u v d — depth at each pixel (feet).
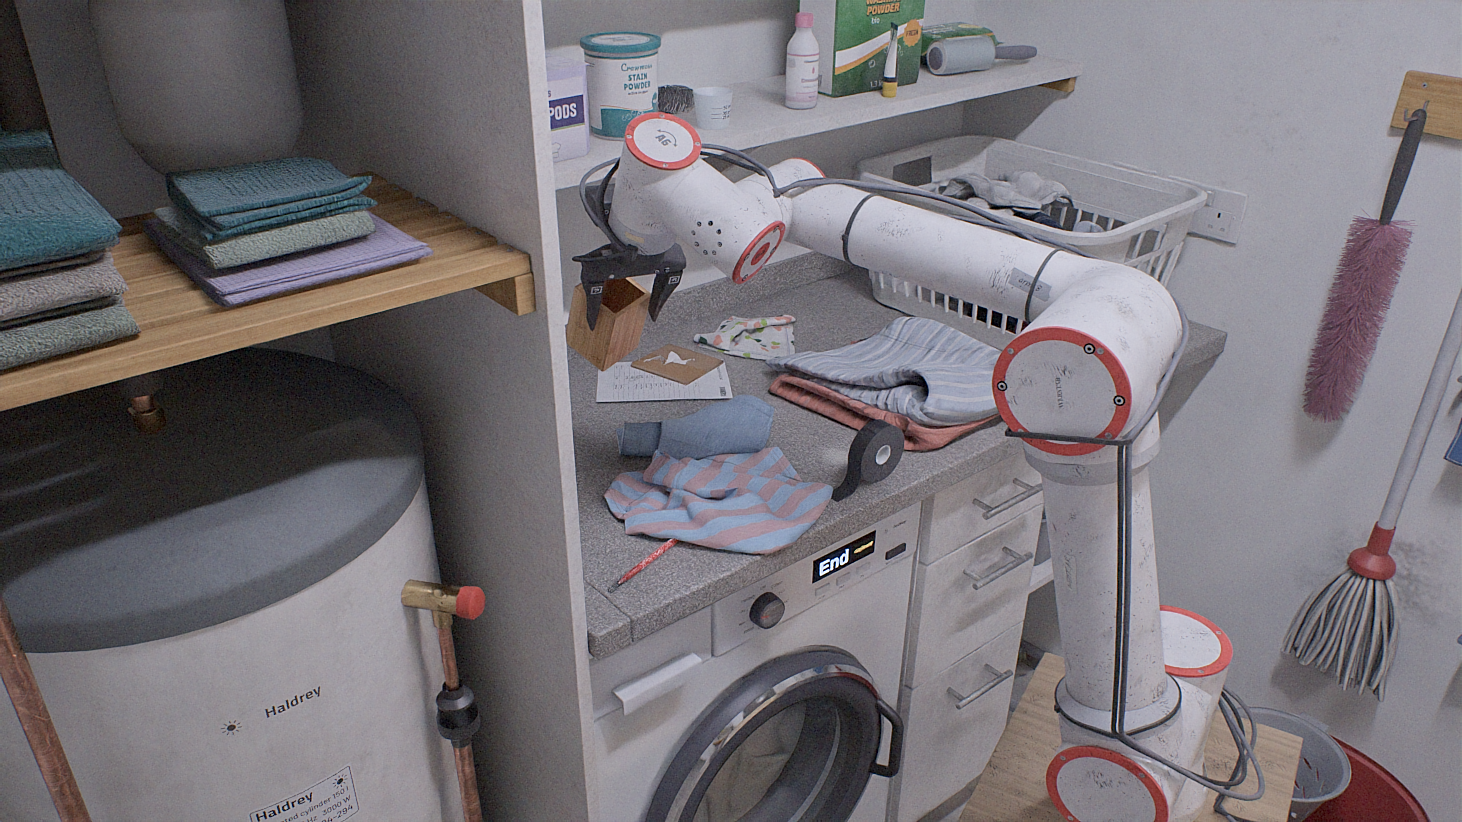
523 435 3.910
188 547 3.376
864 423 5.416
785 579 4.992
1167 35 6.204
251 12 3.773
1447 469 5.774
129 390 3.763
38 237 2.648
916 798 6.563
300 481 3.654
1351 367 5.785
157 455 3.773
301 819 3.887
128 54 3.707
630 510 4.794
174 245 3.457
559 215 5.789
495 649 4.832
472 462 4.360
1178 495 7.085
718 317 6.645
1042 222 6.330
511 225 3.487
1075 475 3.164
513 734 5.000
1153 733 3.460
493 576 4.573
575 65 4.706
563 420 3.691
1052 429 3.134
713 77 6.059
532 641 4.462
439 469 4.671
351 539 3.639
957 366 5.353
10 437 3.890
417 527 4.079
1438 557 5.950
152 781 3.573
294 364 4.400
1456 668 6.061
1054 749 4.431
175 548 3.364
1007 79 6.271
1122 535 3.083
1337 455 6.203
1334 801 6.627
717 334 6.238
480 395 4.093
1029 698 4.682
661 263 4.311
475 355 4.015
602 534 4.691
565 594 4.060
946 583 5.803
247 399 4.131
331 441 3.876
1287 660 6.850
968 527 5.721
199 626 3.361
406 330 4.466
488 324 3.847
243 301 3.061
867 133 6.965
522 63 3.131
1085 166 6.633
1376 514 6.137
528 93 3.157
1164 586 7.390
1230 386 6.573
